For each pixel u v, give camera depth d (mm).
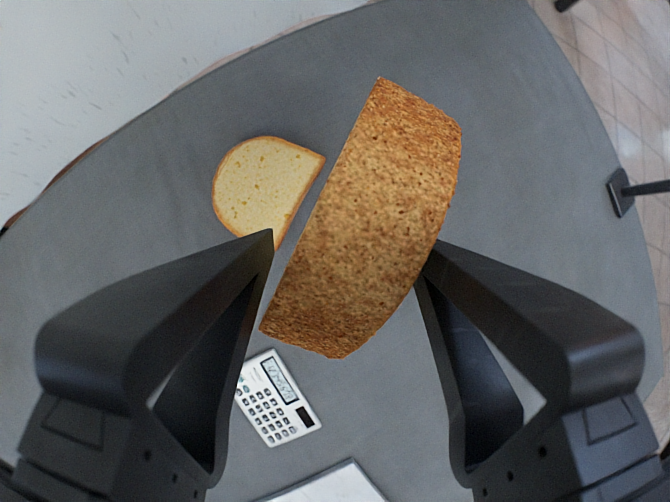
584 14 1253
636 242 393
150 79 272
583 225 376
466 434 65
